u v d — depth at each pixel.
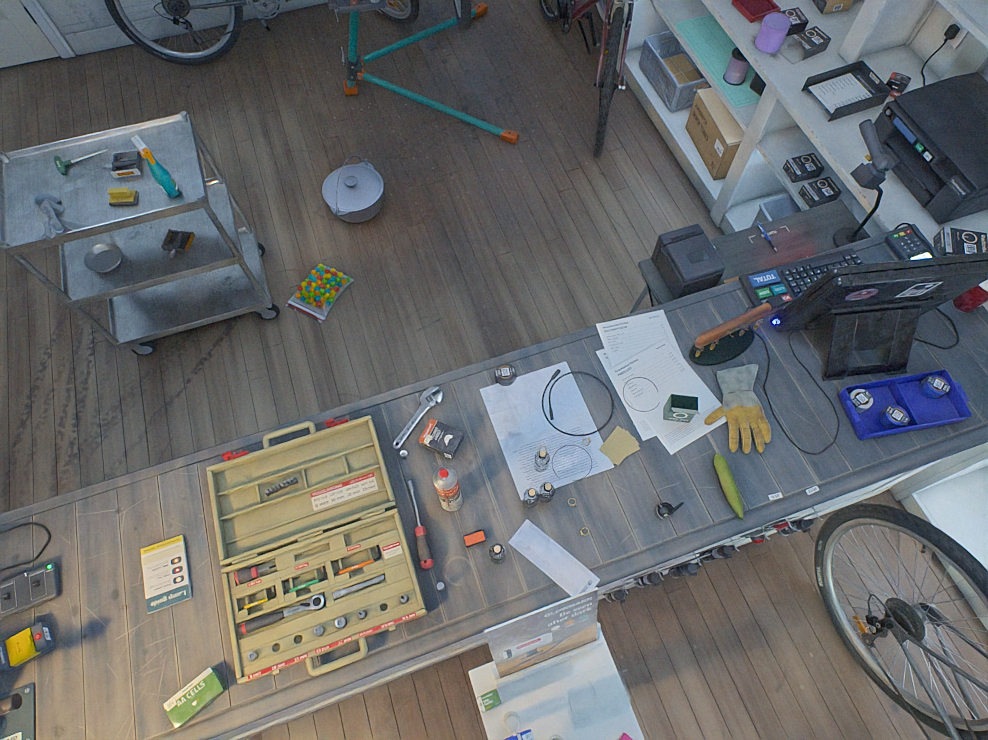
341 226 3.149
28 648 1.454
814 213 2.193
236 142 3.407
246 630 1.454
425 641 1.482
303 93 3.571
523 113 3.491
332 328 2.887
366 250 3.083
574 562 1.559
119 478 1.664
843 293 1.561
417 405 1.751
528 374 1.790
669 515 1.609
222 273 2.842
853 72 2.384
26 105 3.532
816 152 2.622
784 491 1.635
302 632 1.465
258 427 2.672
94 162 2.281
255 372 2.789
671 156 3.341
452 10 3.885
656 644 2.286
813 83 2.363
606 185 3.256
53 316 2.925
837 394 1.757
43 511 1.630
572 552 1.570
